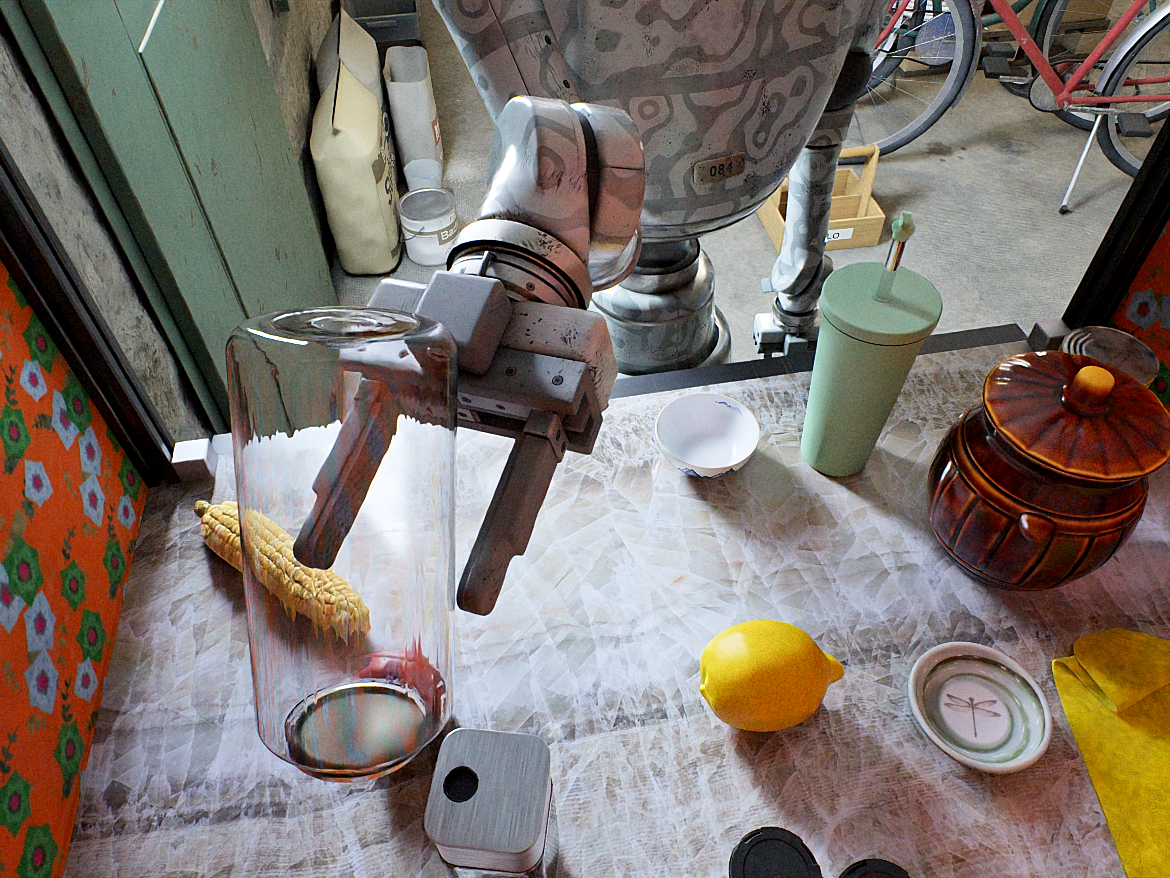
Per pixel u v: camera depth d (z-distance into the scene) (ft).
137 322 3.105
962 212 8.356
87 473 2.141
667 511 2.407
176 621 2.190
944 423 2.622
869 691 2.027
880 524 2.363
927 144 9.274
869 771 1.897
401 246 7.980
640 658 2.096
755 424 2.477
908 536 2.333
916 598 2.199
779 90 2.747
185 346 3.483
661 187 2.806
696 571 2.267
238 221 4.269
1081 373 1.862
